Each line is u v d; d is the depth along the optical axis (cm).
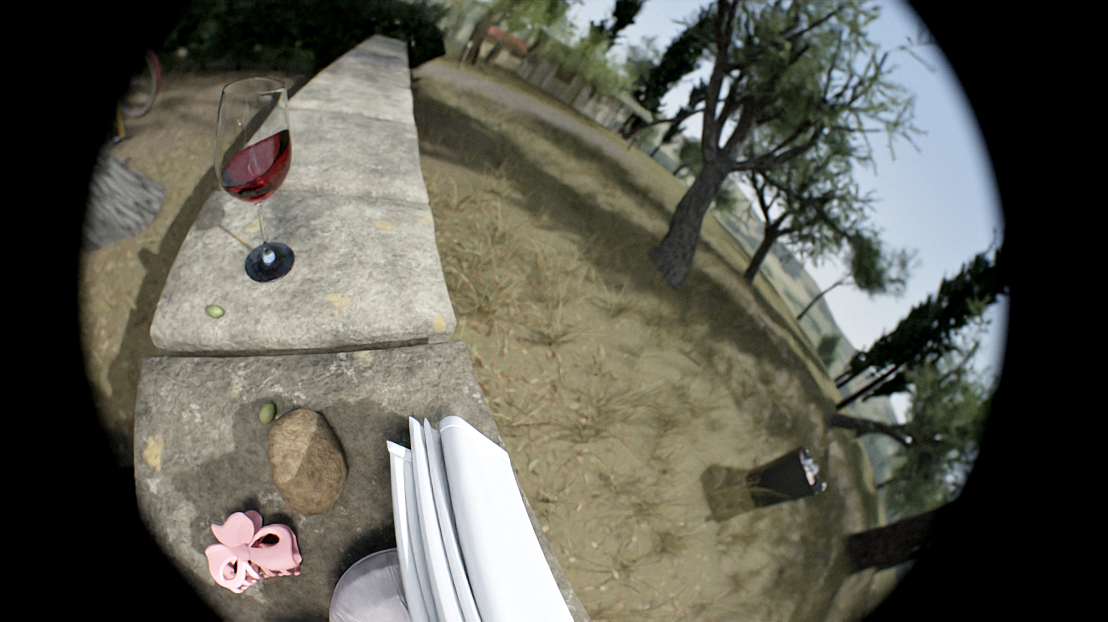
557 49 726.2
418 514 12.5
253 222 26.1
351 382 24.2
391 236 40.2
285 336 22.7
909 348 404.8
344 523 14.8
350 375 24.6
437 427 26.4
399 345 35.6
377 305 31.8
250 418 15.1
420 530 12.0
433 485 15.6
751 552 89.2
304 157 39.2
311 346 25.8
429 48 258.6
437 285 39.3
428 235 44.9
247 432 14.1
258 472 12.7
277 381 19.1
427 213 48.3
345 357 25.5
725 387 198.2
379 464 20.6
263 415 15.4
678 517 96.1
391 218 42.6
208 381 13.6
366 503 17.3
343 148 47.3
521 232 198.3
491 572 10.2
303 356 22.4
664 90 1540.4
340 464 16.2
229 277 20.4
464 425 22.2
